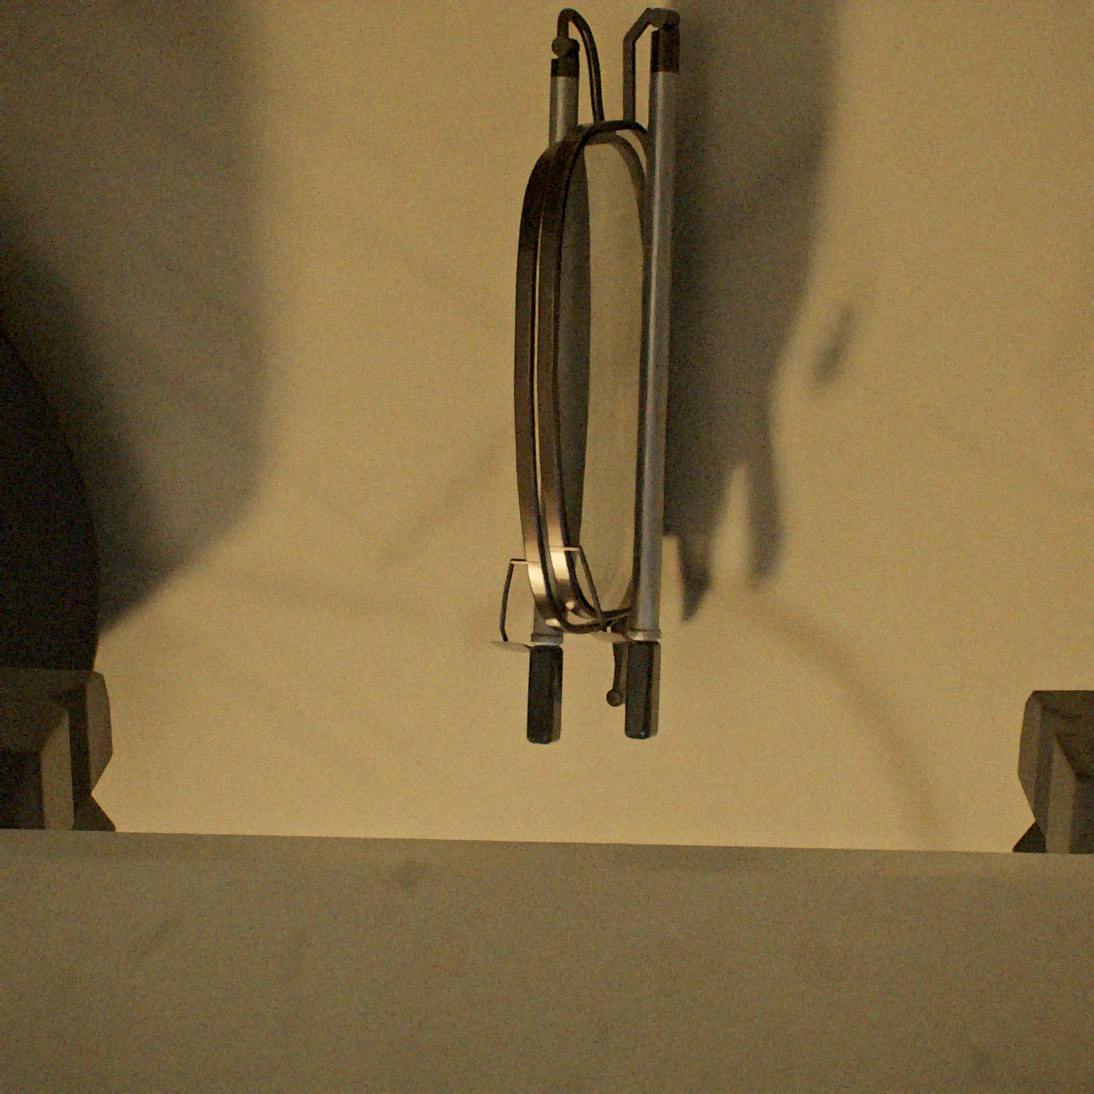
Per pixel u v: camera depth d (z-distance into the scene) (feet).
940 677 0.855
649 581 0.849
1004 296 0.828
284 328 0.946
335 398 0.941
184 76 0.950
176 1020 0.261
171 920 0.285
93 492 0.993
